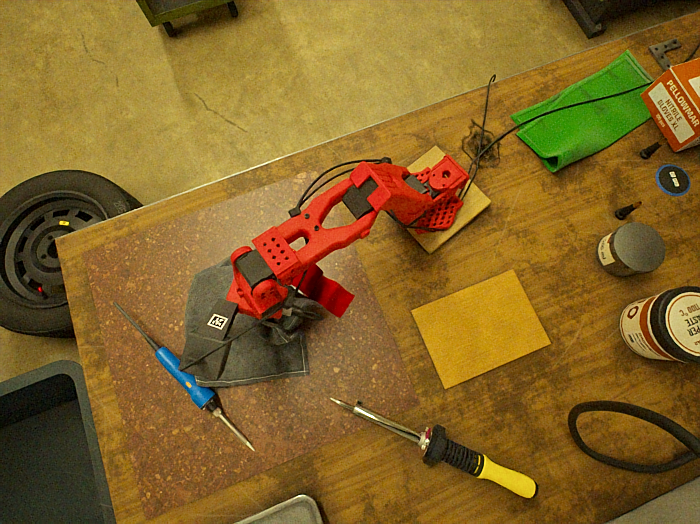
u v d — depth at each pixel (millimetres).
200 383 546
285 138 1691
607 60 717
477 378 577
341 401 542
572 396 570
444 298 603
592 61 716
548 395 570
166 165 1662
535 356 585
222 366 400
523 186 654
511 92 700
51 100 1747
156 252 626
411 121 686
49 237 1405
